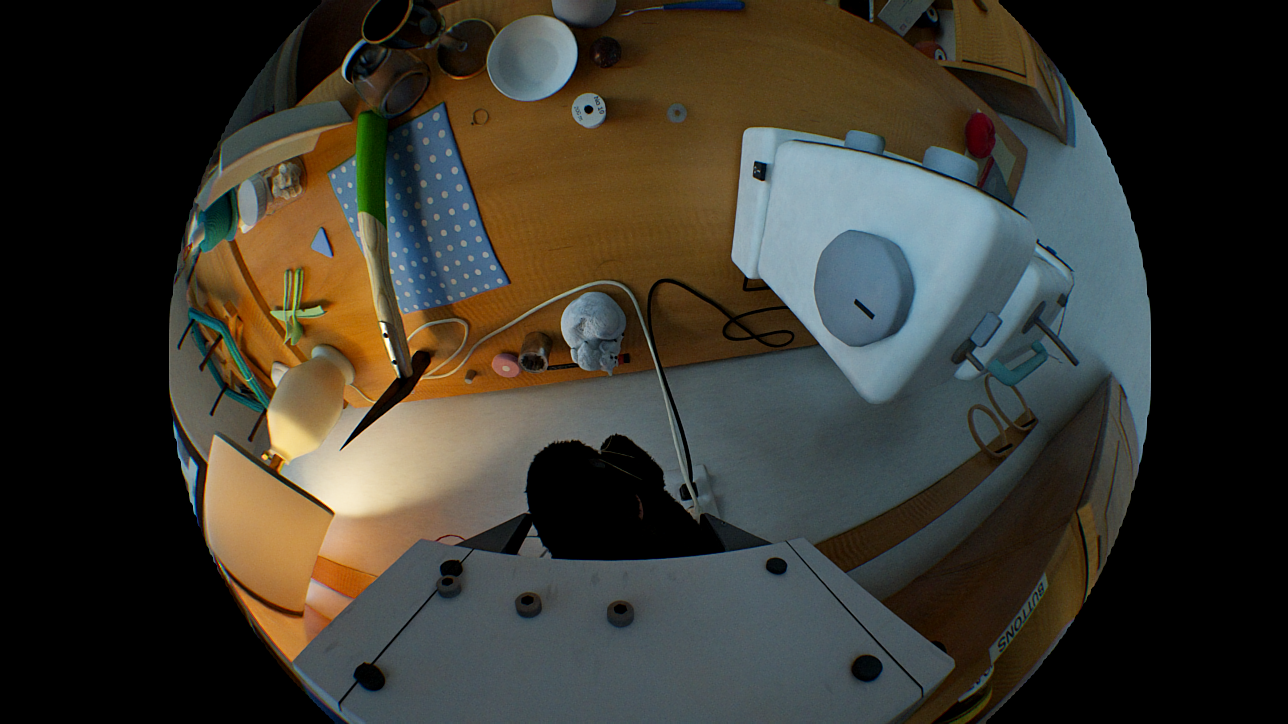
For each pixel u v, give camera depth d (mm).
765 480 365
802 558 64
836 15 143
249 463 101
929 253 98
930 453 355
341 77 92
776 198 224
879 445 383
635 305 397
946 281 94
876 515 303
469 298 340
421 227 256
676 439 318
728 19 161
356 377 383
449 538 297
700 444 416
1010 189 289
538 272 338
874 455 372
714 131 251
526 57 164
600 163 260
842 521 307
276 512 117
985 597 78
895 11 226
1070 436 165
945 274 93
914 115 225
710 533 112
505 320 378
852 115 237
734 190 304
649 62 192
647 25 163
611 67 191
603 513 106
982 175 275
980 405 354
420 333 358
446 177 228
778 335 501
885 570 245
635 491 145
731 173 288
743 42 180
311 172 147
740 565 64
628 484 125
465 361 410
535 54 164
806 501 336
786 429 425
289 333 254
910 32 274
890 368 139
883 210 119
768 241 257
